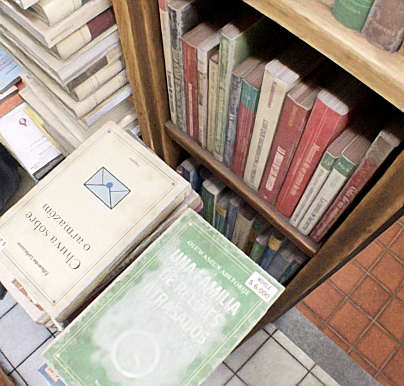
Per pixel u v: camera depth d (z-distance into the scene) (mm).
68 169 500
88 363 365
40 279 445
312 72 373
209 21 435
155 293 391
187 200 513
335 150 375
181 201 503
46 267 451
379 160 332
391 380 2209
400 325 2333
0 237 464
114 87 579
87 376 361
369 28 252
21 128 1081
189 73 465
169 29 431
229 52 380
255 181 537
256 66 404
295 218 517
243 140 483
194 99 502
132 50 489
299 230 534
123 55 551
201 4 412
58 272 449
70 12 430
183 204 511
